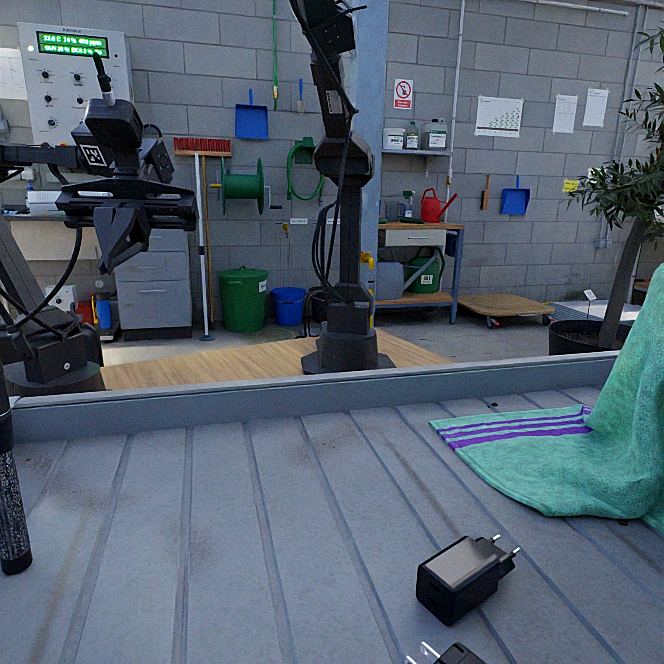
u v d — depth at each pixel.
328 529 0.400
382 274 3.668
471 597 0.315
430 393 0.644
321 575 0.352
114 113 0.484
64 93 3.015
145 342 3.300
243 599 0.330
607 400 0.500
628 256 2.085
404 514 0.421
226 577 0.348
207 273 3.759
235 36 3.365
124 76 3.073
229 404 0.574
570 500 0.423
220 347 3.228
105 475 0.468
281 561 0.364
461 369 0.651
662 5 4.102
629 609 0.328
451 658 0.230
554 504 0.420
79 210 0.555
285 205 3.772
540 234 4.443
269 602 0.328
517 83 3.990
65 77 2.994
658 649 0.299
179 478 0.466
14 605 0.321
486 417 0.598
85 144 0.616
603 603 0.333
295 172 3.723
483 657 0.292
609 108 4.273
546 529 0.405
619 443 0.513
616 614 0.324
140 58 3.255
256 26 3.382
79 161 0.638
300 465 0.492
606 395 0.501
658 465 0.402
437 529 0.403
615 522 0.416
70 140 3.092
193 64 3.345
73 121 3.068
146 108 3.344
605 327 2.189
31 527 0.395
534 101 4.075
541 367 0.681
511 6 3.804
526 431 0.564
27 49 2.907
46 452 0.507
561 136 4.226
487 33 3.813
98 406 0.534
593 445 0.535
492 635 0.311
